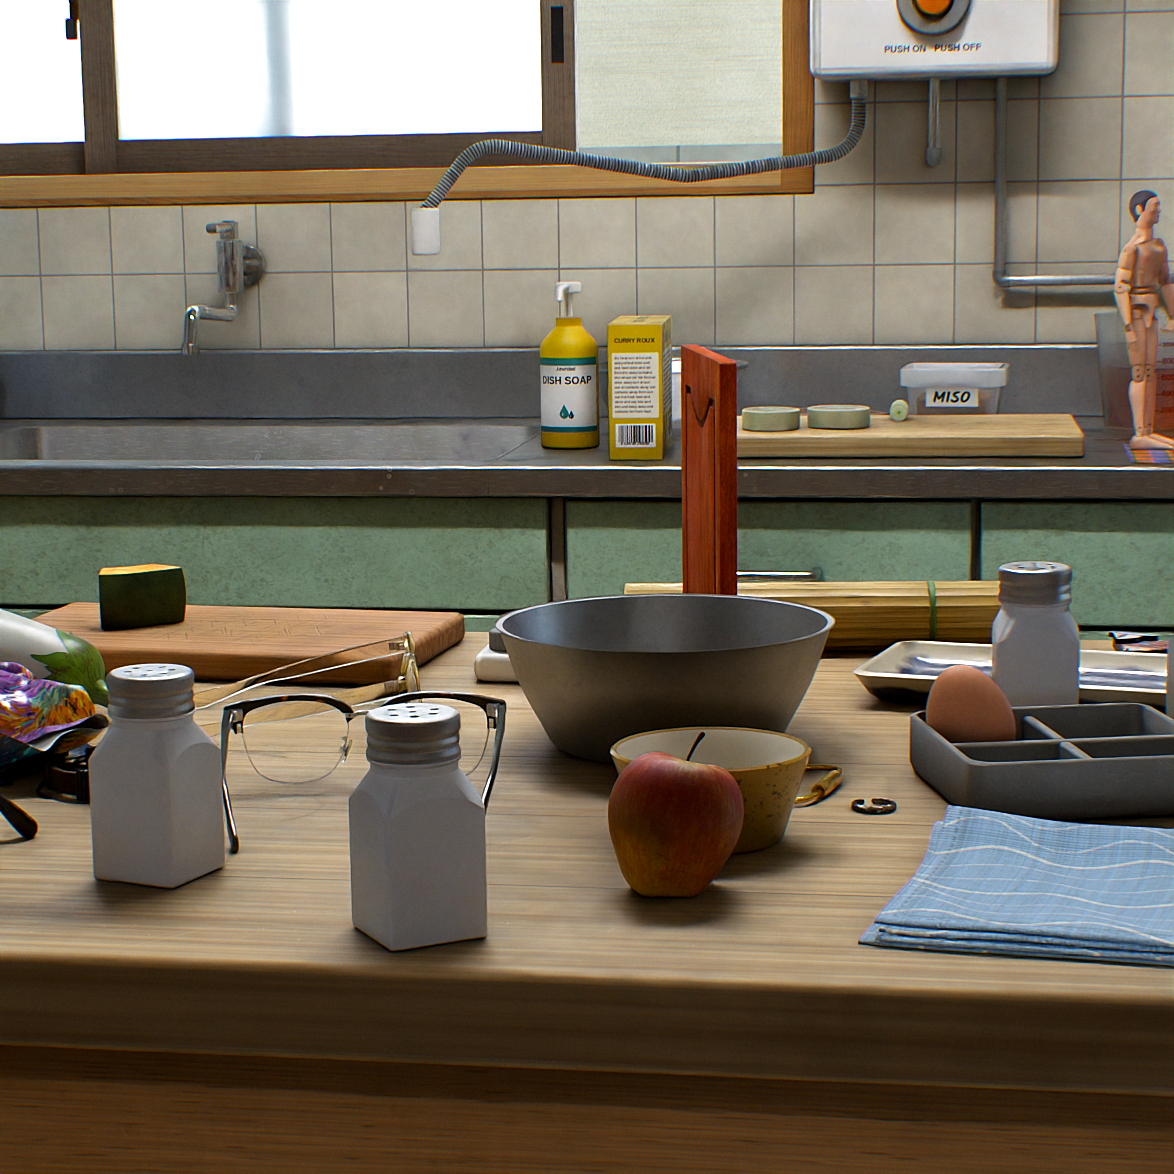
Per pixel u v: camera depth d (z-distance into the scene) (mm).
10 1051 1170
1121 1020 1033
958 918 1111
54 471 3152
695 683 1394
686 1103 1116
